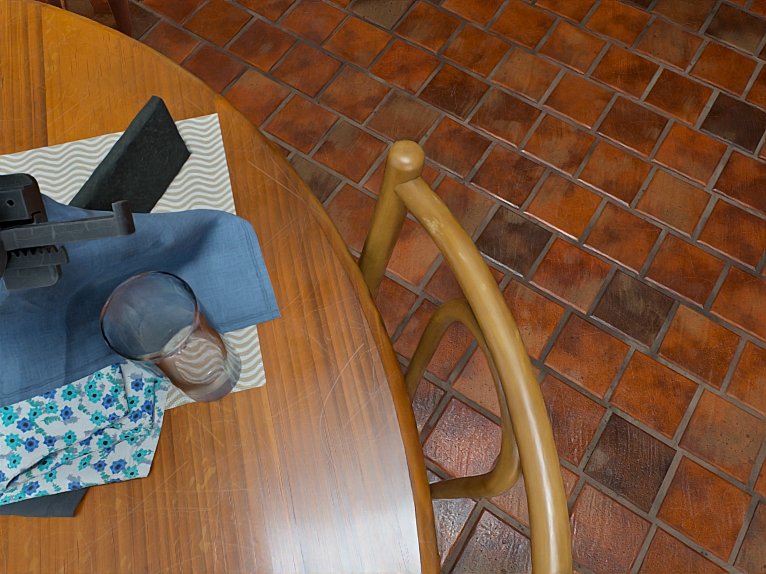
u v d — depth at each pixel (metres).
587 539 1.172
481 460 1.229
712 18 1.714
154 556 0.468
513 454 0.453
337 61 1.651
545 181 1.498
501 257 1.413
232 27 1.701
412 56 1.659
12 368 0.490
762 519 1.186
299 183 0.609
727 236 1.434
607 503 1.198
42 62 0.666
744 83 1.618
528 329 1.343
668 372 1.302
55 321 0.505
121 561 0.467
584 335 1.336
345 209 1.466
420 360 0.650
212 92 0.656
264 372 0.526
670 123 1.572
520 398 0.414
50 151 0.618
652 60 1.657
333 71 1.637
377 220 0.545
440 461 1.228
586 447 1.241
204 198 0.596
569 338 1.333
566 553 0.379
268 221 0.586
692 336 1.335
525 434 0.407
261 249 0.574
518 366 0.421
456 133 1.555
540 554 0.381
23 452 0.469
